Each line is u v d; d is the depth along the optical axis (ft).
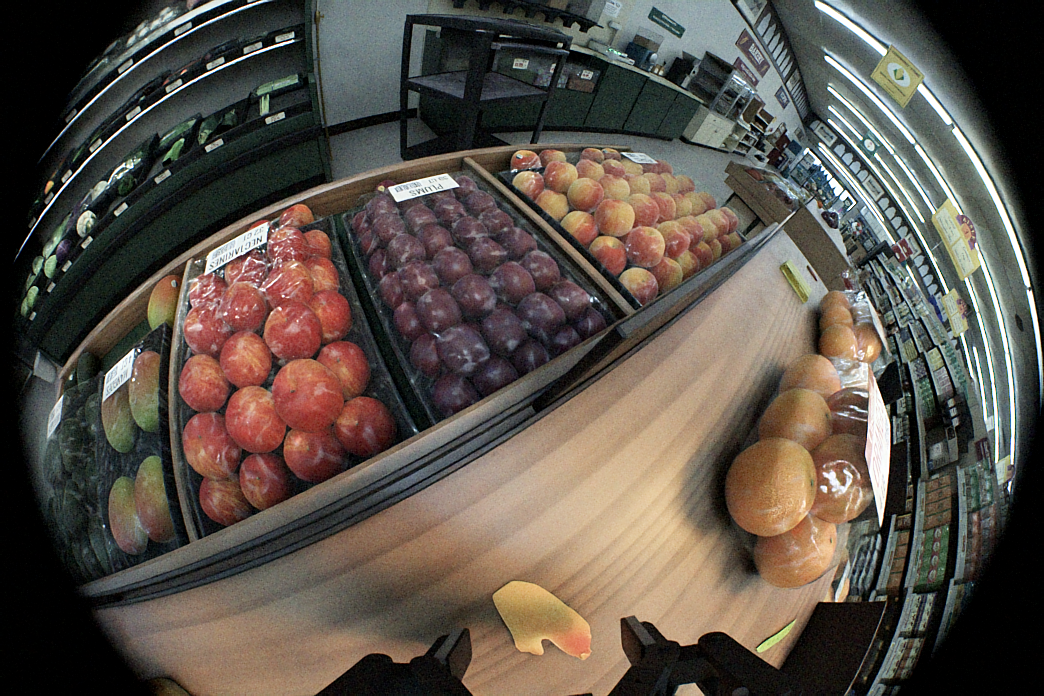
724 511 0.553
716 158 13.659
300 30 2.064
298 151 3.634
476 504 0.463
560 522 0.479
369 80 4.974
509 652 0.329
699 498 0.558
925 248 11.204
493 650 0.327
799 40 6.152
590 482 0.529
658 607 0.415
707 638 0.179
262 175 3.446
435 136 6.434
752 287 1.050
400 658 0.276
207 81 1.859
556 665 0.325
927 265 12.239
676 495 0.551
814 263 3.745
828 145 19.946
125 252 1.682
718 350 0.793
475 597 0.378
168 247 2.624
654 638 0.239
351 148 5.550
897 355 6.687
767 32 6.797
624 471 0.554
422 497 0.445
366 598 0.325
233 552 0.243
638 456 0.577
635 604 0.415
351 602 0.312
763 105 14.538
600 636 0.370
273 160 3.393
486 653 0.321
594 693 0.289
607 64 6.140
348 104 5.232
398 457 0.466
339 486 0.410
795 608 0.411
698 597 0.433
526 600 0.383
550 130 8.038
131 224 1.539
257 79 2.841
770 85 12.248
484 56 2.622
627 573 0.449
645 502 0.530
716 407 0.691
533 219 1.457
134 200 1.394
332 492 0.401
